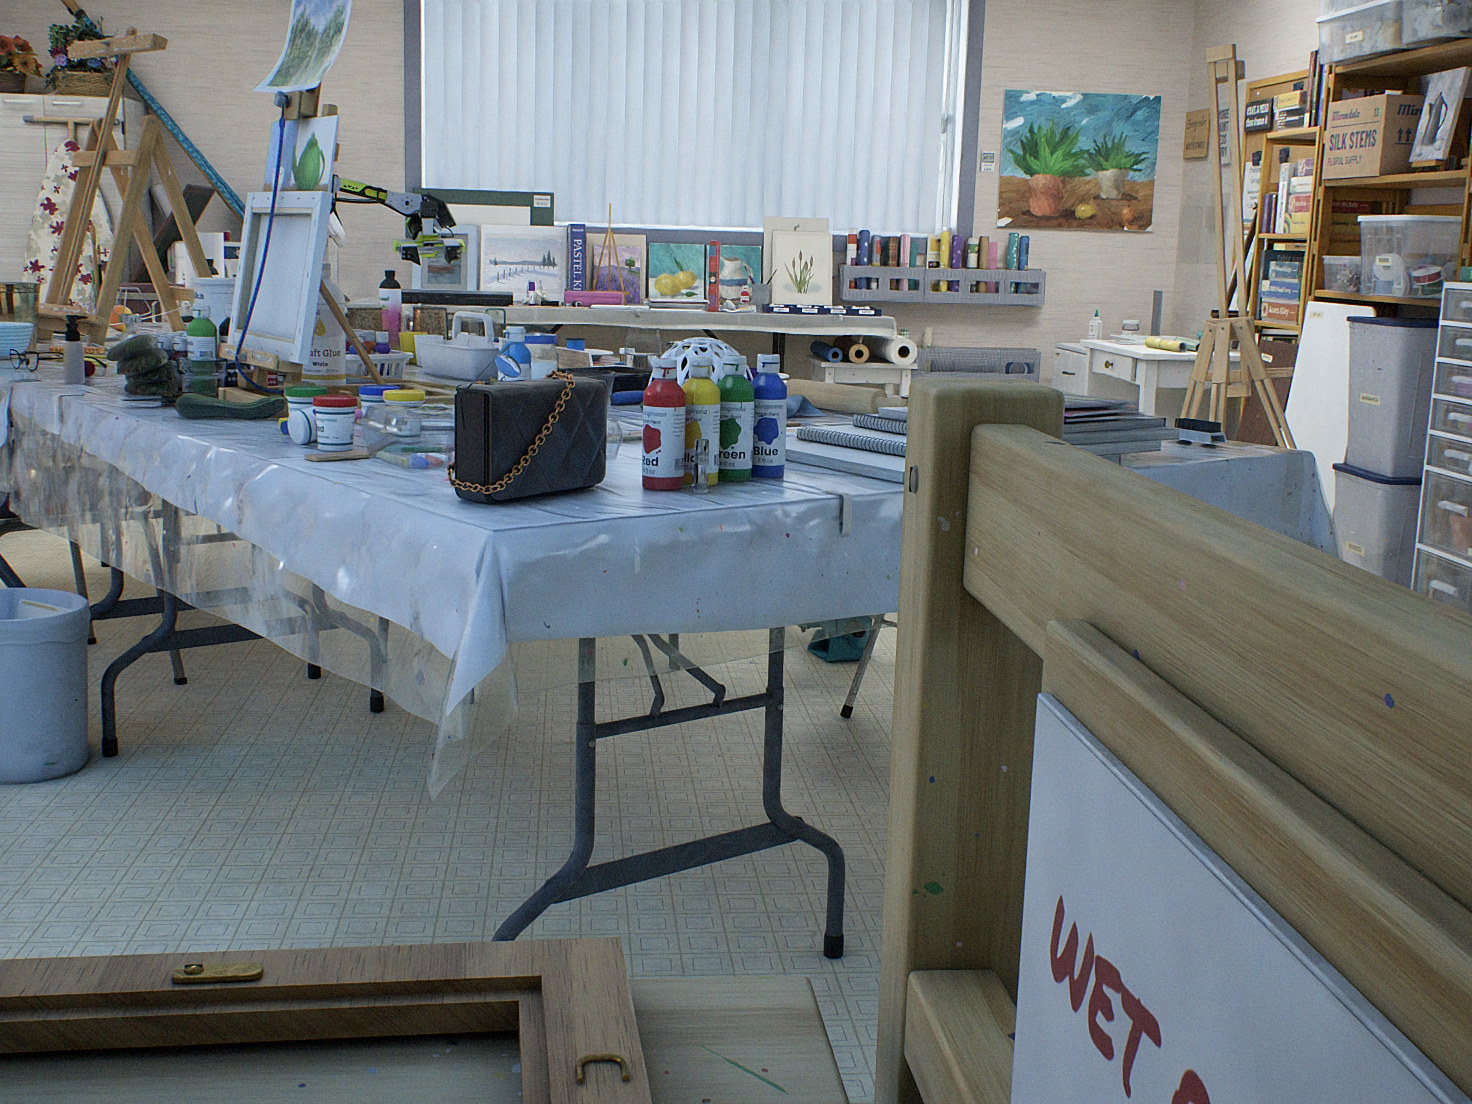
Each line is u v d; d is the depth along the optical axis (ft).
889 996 1.757
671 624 6.263
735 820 9.831
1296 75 20.057
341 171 22.732
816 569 6.722
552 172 23.150
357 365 10.899
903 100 23.560
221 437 8.055
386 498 6.455
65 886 8.553
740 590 6.476
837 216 23.718
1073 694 1.136
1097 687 1.085
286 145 9.366
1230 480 8.438
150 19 22.114
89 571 16.165
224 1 22.169
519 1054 1.611
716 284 21.517
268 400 8.777
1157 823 0.941
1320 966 0.744
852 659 13.642
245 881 8.692
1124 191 23.852
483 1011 1.624
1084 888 1.071
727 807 10.051
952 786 1.649
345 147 22.679
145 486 8.442
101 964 1.644
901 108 23.573
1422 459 15.136
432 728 11.449
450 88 22.847
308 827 9.498
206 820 9.557
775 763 7.526
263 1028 1.592
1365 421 15.559
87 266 21.054
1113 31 23.477
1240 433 18.864
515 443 6.333
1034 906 1.185
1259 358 15.503
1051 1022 1.141
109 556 16.395
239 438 8.042
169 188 13.630
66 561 16.598
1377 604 0.810
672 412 6.749
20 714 9.971
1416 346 14.854
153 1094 1.516
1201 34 23.296
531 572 5.862
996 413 1.582
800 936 8.225
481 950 1.703
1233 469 8.467
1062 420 1.593
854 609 6.902
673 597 6.288
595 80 23.029
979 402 1.579
